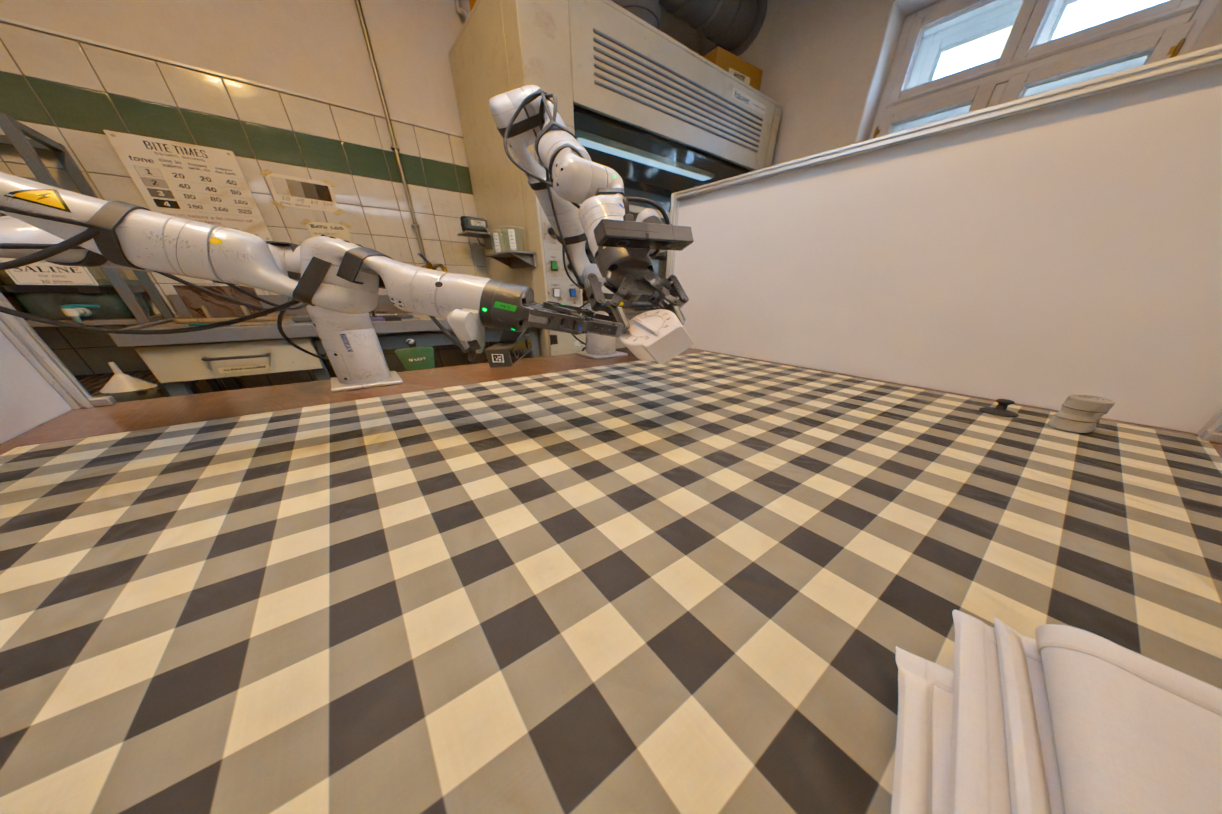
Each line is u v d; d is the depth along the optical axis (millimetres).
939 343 713
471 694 174
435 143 1691
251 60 1290
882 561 264
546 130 543
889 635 207
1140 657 133
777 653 195
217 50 1239
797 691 177
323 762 148
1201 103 442
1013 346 634
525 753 152
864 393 705
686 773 146
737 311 1053
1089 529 303
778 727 162
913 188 671
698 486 362
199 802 136
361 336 674
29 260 271
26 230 328
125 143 1192
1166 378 523
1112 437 500
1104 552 276
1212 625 215
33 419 491
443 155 1728
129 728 159
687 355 1096
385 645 197
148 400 610
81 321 1114
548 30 1204
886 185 700
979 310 654
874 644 201
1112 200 512
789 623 213
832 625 212
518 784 143
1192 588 243
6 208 257
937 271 682
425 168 1707
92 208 287
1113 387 563
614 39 1333
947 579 248
